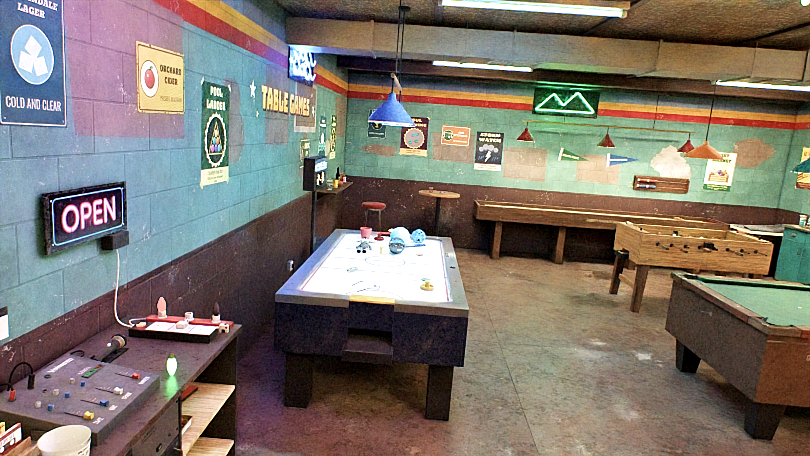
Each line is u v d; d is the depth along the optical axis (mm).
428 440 3097
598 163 8183
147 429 1528
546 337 4876
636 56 4392
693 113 7992
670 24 3964
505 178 8285
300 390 3313
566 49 4406
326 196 7046
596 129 8095
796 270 7136
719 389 4056
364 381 3765
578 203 8304
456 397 3631
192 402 2176
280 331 3117
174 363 1800
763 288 4218
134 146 2277
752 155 8062
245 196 3777
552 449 3098
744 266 5640
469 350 4449
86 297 2025
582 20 4042
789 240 7315
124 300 2294
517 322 5222
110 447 1403
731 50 4352
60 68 1781
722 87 6882
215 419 2376
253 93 3771
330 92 6744
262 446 2923
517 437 3197
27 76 1637
